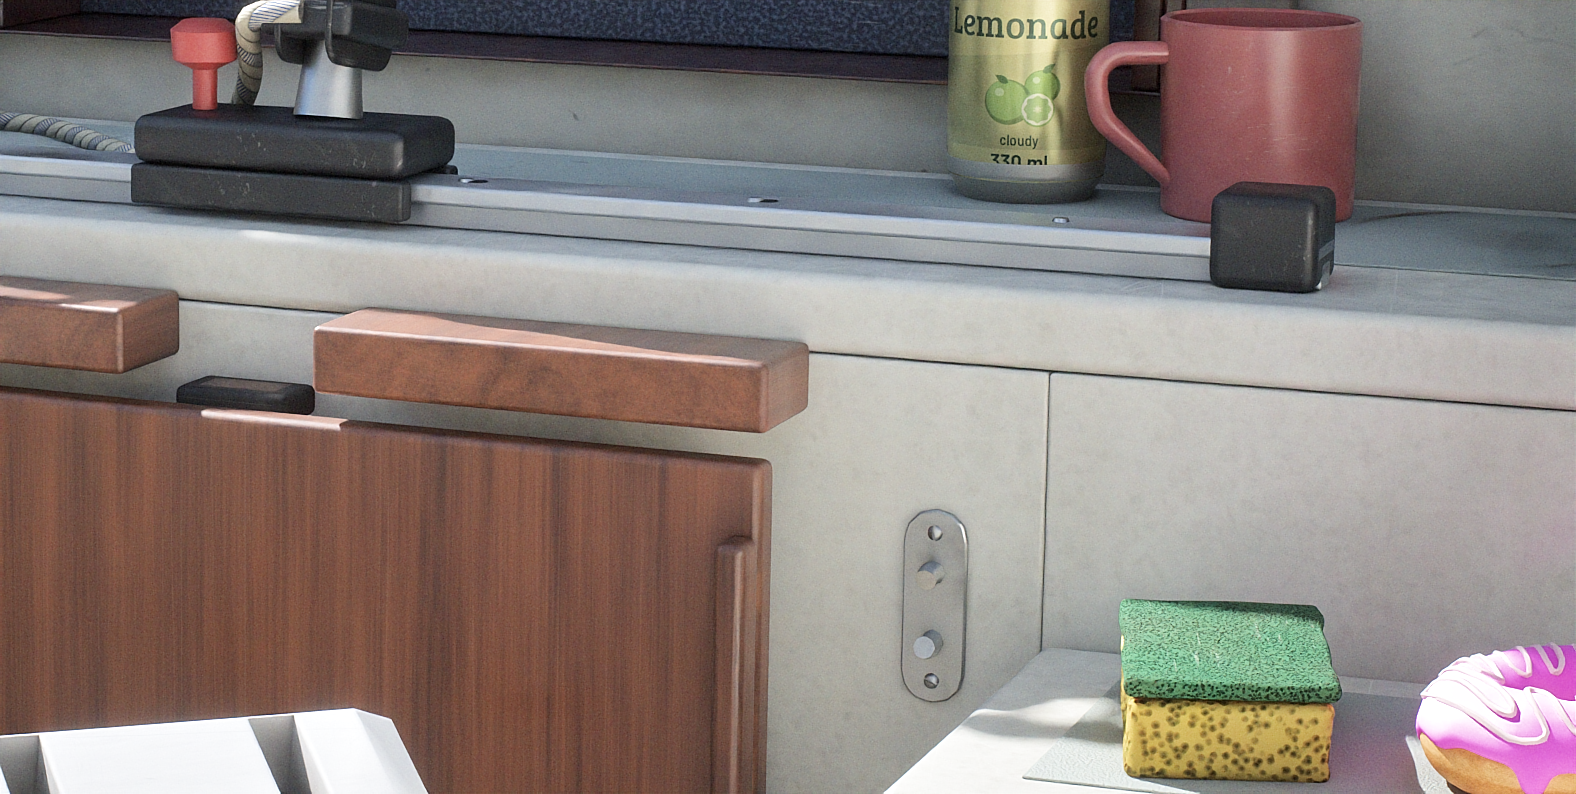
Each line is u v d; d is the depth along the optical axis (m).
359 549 1.482
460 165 1.728
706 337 1.468
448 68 1.815
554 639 1.455
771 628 1.480
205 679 1.513
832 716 1.474
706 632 1.431
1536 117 1.625
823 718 1.475
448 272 1.516
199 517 1.508
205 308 1.559
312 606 1.492
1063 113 1.618
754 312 1.470
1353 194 1.591
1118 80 1.711
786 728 1.481
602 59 1.776
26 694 1.545
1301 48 1.558
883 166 1.738
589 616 1.448
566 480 1.447
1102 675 1.393
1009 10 1.613
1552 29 1.619
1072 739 1.309
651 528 1.436
